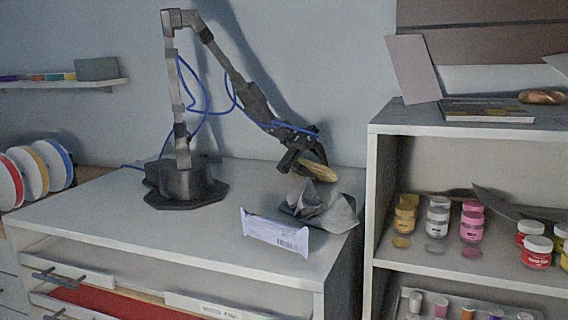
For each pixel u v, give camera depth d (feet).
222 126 4.292
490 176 3.319
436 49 3.187
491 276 2.304
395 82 3.445
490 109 2.381
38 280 3.252
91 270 2.752
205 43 2.892
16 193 3.617
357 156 3.776
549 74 2.972
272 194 3.188
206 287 2.601
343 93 3.657
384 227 2.991
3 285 3.780
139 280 2.712
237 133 4.241
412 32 3.223
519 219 2.744
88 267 2.904
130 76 4.607
